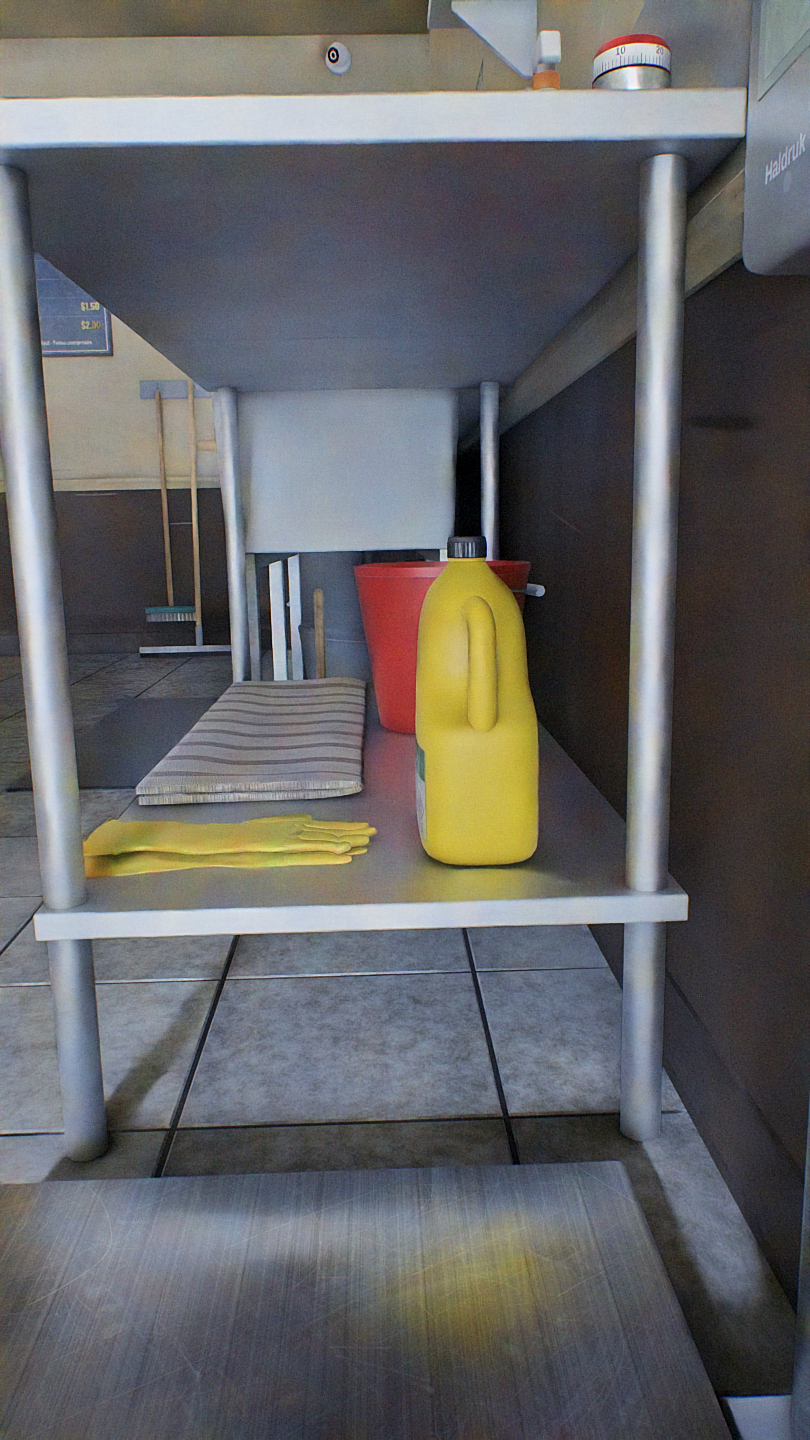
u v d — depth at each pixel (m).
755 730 0.784
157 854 0.990
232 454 1.971
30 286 0.784
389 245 0.999
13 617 4.747
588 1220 0.704
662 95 0.731
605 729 1.305
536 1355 0.590
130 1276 0.660
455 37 3.136
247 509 2.078
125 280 1.114
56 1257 0.679
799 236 0.474
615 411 1.207
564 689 1.585
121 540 4.694
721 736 0.863
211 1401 0.564
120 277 1.101
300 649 3.378
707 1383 0.570
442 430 2.054
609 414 1.238
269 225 0.925
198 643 4.586
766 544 0.753
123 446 4.616
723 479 0.841
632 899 0.867
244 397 2.027
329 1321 0.619
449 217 0.913
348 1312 0.626
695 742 0.934
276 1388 0.572
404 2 4.066
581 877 0.916
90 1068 0.901
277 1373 0.582
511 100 0.729
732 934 0.848
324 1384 0.574
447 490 2.088
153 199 0.846
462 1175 0.756
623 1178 0.748
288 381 1.896
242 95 0.724
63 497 4.651
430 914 0.864
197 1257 0.676
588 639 1.395
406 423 2.048
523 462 1.954
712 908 0.898
